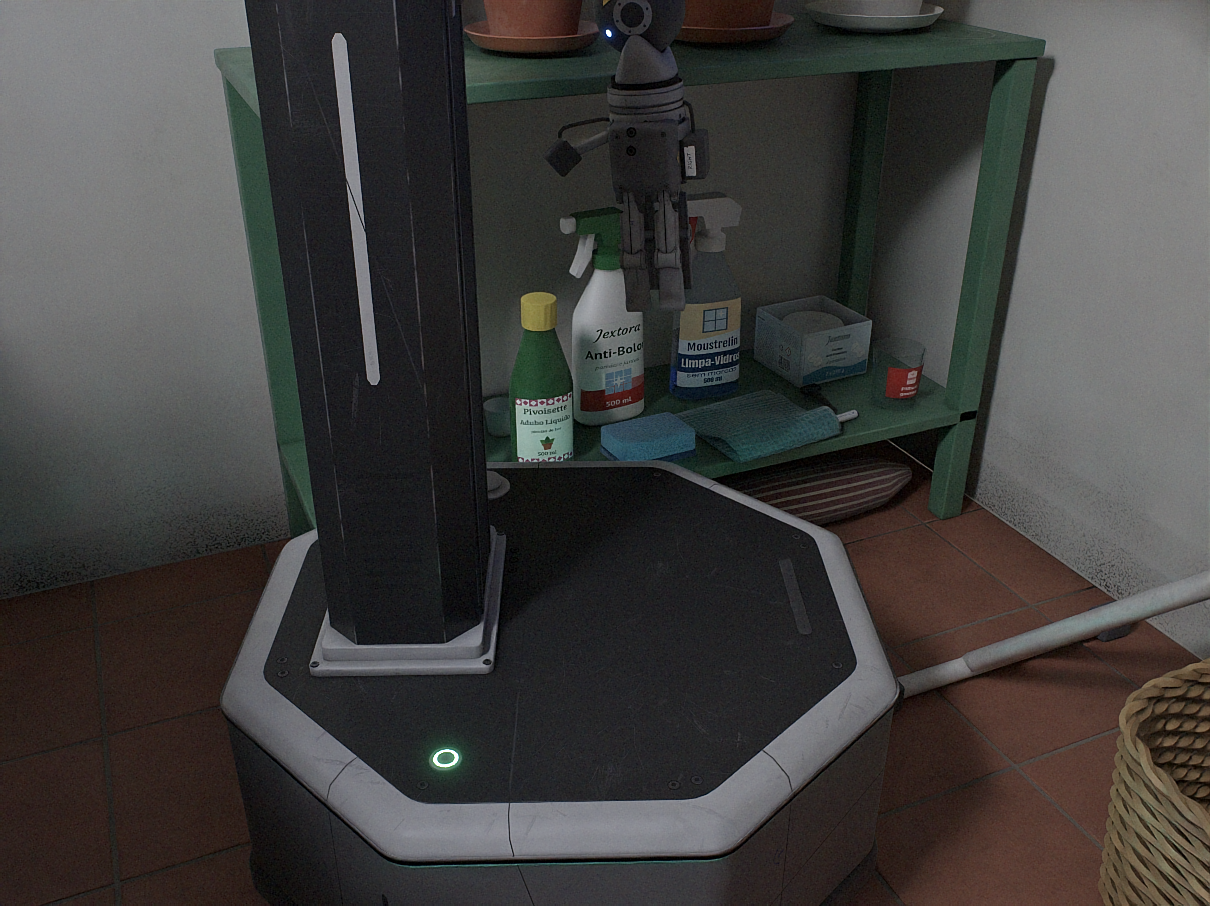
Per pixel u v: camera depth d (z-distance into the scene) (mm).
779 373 1524
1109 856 943
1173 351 1210
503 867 700
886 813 1054
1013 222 1389
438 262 703
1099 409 1319
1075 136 1276
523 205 1403
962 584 1377
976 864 1000
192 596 1351
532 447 1268
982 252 1338
